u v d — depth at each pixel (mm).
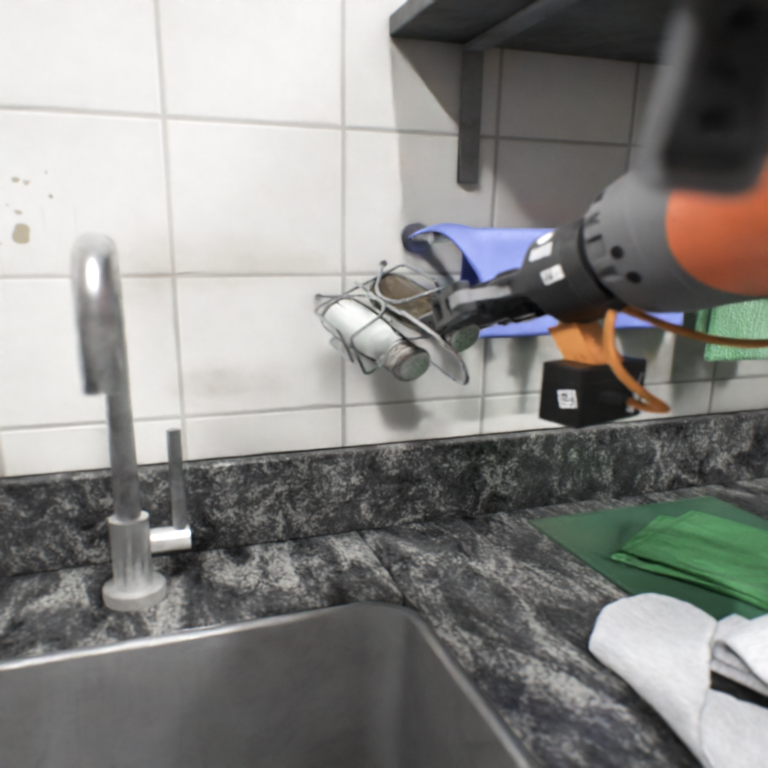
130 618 519
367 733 555
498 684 444
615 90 669
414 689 515
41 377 569
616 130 680
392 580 581
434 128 622
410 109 611
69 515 585
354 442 674
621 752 385
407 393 679
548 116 654
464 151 630
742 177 119
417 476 684
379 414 675
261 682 518
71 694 473
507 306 455
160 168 558
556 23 550
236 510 632
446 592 561
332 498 660
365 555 627
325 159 598
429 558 621
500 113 638
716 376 801
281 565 606
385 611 535
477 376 700
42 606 535
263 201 590
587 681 448
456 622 517
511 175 657
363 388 663
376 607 536
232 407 627
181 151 560
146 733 496
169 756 505
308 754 543
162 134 553
